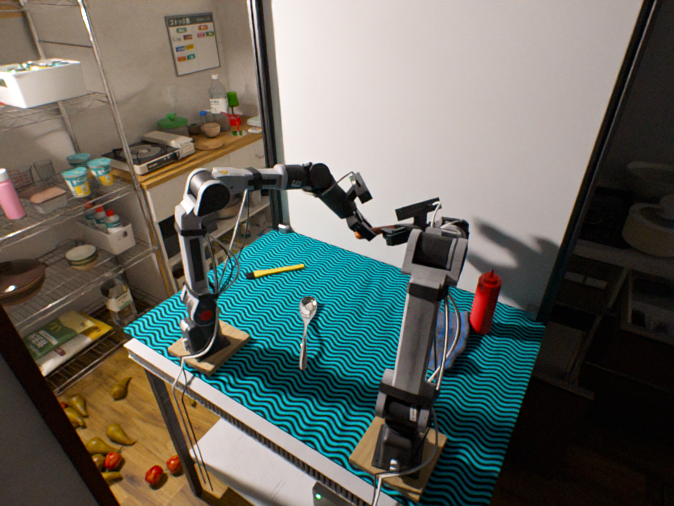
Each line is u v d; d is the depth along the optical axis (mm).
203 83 2578
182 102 2485
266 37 1201
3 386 535
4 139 1773
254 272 1308
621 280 1463
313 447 834
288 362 1016
